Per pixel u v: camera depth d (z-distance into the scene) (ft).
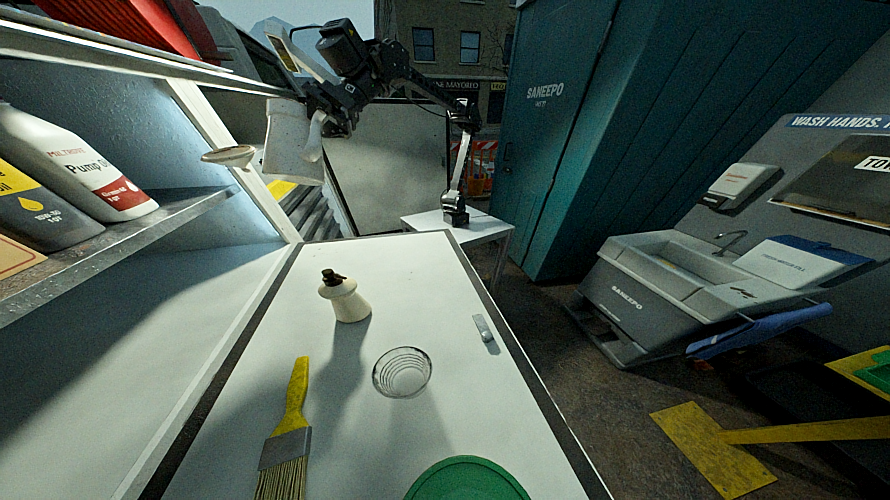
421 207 5.734
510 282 6.474
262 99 3.434
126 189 1.328
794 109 3.676
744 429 3.136
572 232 4.832
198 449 0.974
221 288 1.850
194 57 2.233
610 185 4.027
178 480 0.892
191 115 1.544
